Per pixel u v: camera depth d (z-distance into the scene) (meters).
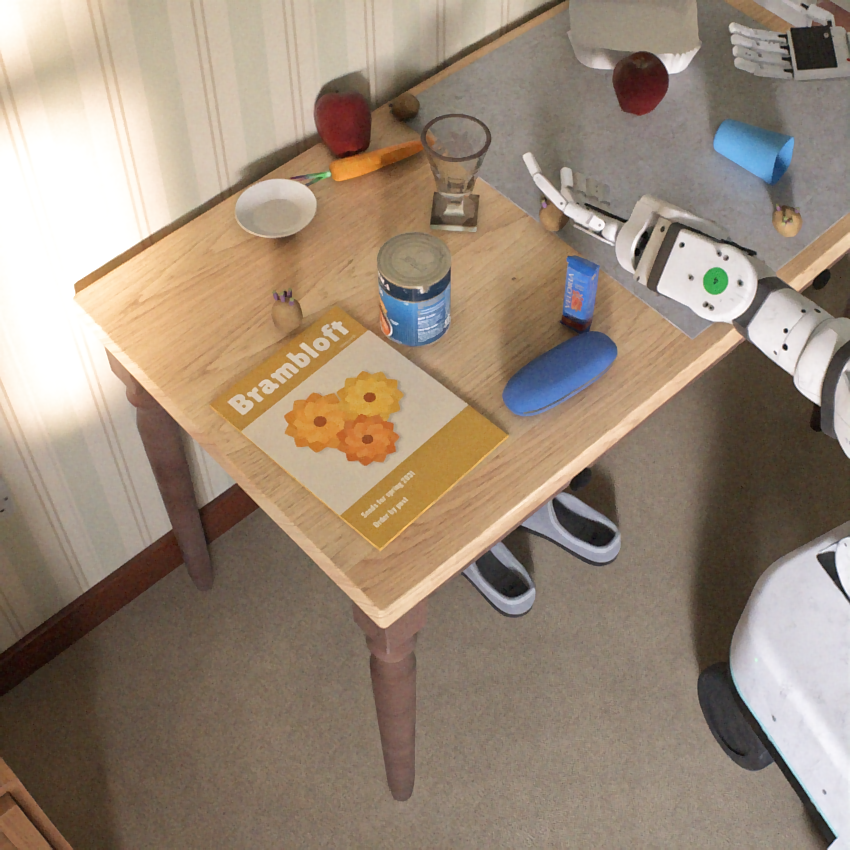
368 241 1.752
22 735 2.138
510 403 1.569
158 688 2.193
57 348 1.776
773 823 2.051
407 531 1.499
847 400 1.317
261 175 1.853
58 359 1.791
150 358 1.641
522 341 1.655
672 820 2.058
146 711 2.169
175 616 2.272
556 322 1.672
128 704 2.175
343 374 1.621
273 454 1.554
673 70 1.941
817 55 1.765
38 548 2.024
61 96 1.502
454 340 1.656
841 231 1.767
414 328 1.619
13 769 2.103
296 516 1.510
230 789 2.091
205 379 1.622
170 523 2.250
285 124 1.820
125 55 1.533
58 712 2.164
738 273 1.394
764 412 2.518
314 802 2.080
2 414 1.776
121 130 1.608
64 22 1.434
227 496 2.299
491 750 2.132
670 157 1.844
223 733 2.148
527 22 2.022
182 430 2.106
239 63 1.679
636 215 1.531
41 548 2.030
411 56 1.916
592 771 2.109
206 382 1.619
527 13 2.046
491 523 1.505
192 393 1.610
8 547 1.967
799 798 2.074
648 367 1.632
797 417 2.511
